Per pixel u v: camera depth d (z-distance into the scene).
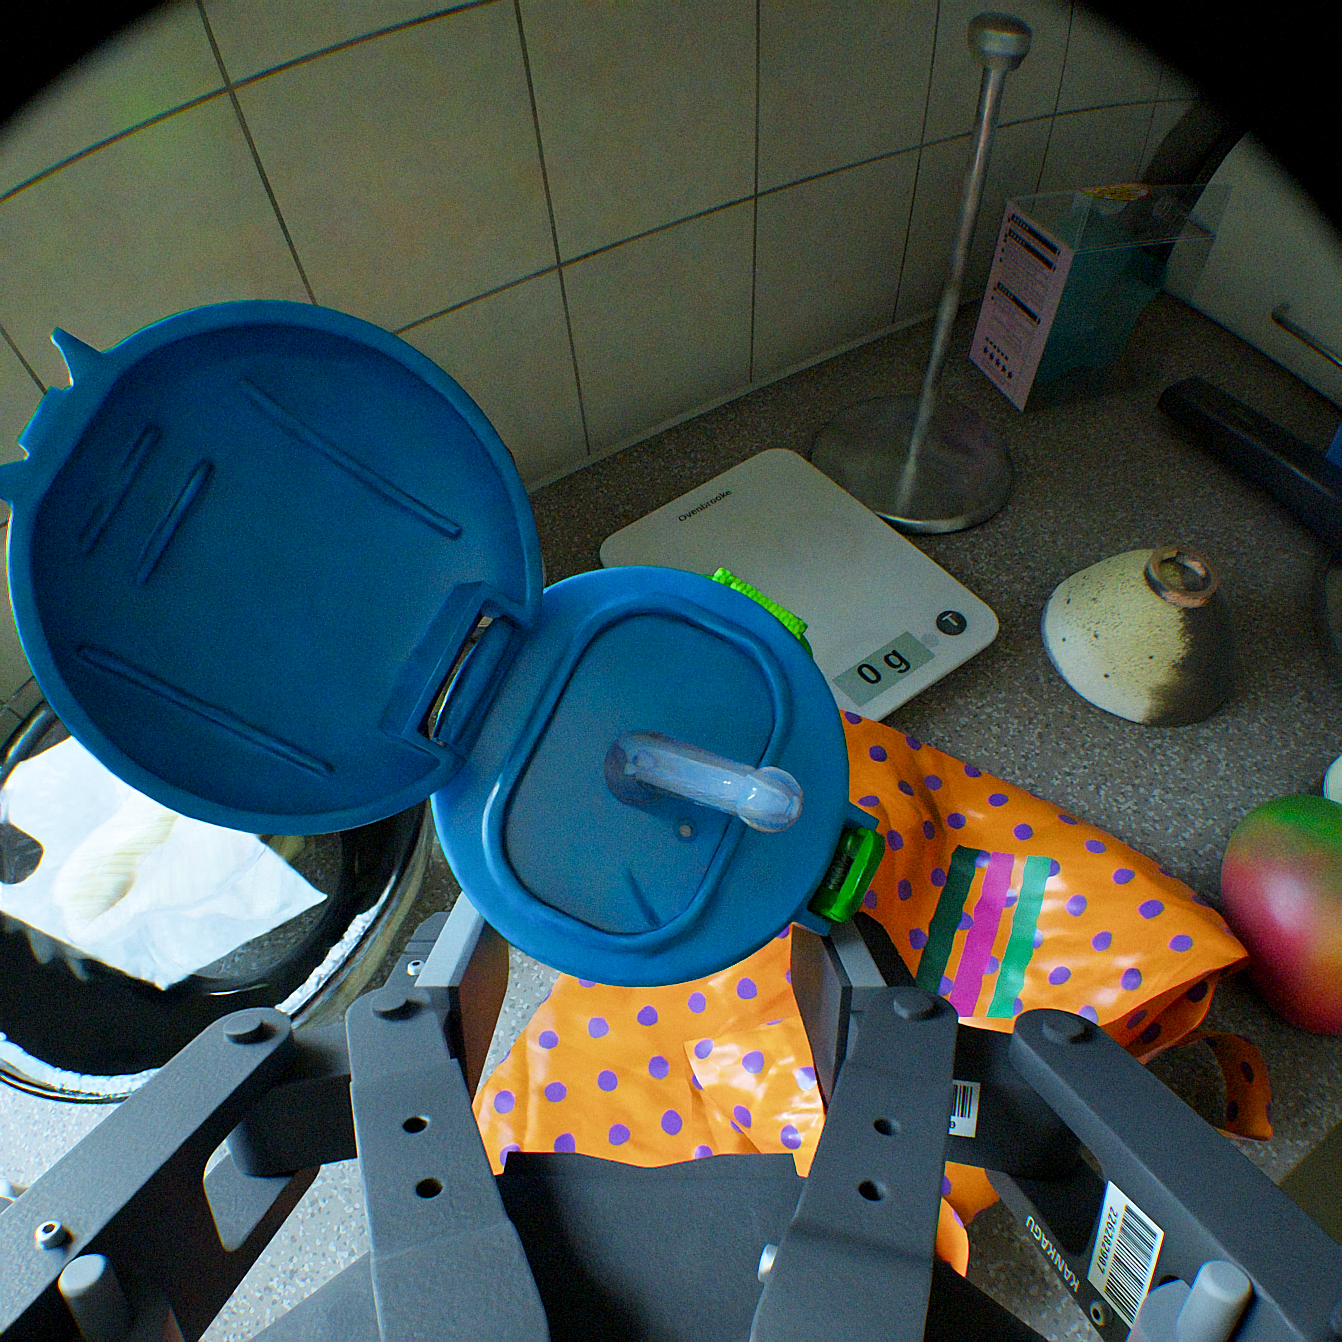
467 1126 0.078
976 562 0.516
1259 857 0.341
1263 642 0.465
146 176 0.324
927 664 0.459
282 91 0.326
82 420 0.084
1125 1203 0.078
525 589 0.116
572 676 0.126
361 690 0.119
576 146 0.416
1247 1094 0.327
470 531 0.120
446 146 0.384
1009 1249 0.329
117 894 0.335
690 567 0.513
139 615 0.102
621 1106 0.374
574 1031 0.393
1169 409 0.548
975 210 0.400
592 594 0.125
